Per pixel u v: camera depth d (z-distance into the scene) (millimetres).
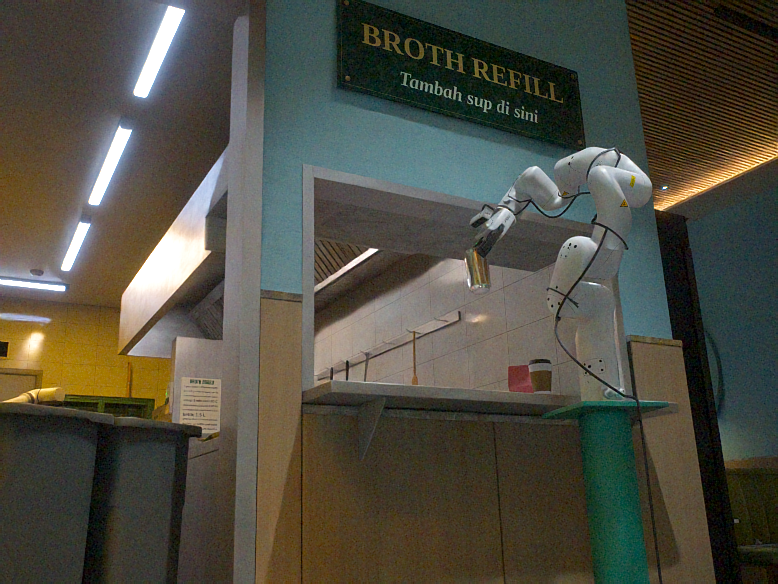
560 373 2941
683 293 3294
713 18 4650
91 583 1669
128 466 1724
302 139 2114
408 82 2327
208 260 4051
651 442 2426
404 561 1900
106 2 3257
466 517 2021
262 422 1818
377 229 2527
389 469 1948
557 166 2072
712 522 3005
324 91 2195
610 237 1841
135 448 1746
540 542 2115
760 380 8281
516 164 2495
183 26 3428
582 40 2839
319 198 2233
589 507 1756
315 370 5041
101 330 7531
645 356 2518
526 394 2027
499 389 3267
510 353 3229
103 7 3288
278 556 1750
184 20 3388
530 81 2598
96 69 3724
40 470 1522
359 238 2601
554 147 2606
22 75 3753
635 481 1748
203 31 3467
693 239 7653
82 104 4023
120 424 1710
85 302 7453
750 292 7016
